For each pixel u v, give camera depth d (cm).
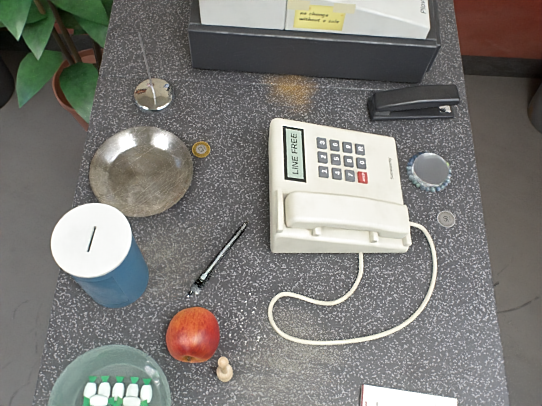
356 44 87.3
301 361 75.7
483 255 83.1
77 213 66.9
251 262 81.4
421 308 78.8
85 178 86.1
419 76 93.5
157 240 82.3
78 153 192.0
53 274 173.7
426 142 91.1
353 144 85.5
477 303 80.0
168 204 83.0
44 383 73.3
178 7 101.4
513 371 166.3
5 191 185.0
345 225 75.0
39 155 191.2
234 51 90.3
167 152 88.1
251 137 90.3
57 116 198.0
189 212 84.3
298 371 75.1
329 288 80.1
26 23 137.4
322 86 95.1
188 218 83.9
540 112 196.7
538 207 189.7
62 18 147.3
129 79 94.3
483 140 200.3
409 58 89.6
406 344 77.1
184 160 86.6
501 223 186.7
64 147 192.8
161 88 91.9
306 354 76.1
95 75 154.6
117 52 96.6
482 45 197.6
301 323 77.8
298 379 74.7
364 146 86.0
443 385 75.0
